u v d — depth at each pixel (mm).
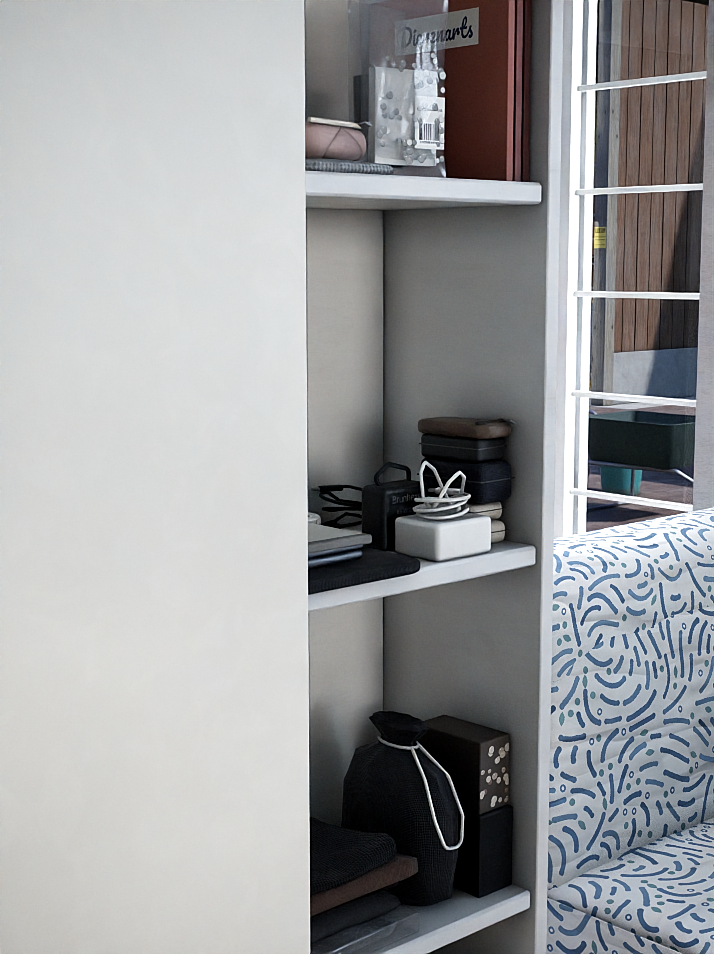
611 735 2488
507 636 1481
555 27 1367
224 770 757
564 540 2608
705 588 2679
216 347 725
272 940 792
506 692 1490
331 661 1569
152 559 713
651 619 2573
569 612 2423
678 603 2624
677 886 2382
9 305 647
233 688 755
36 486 666
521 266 1419
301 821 797
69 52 653
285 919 797
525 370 1429
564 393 3701
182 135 698
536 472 1431
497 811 1476
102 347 681
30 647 672
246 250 731
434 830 1424
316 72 1470
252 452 747
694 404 3439
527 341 1423
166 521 716
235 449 740
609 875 2435
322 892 1319
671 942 2253
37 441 663
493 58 1373
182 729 736
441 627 1551
